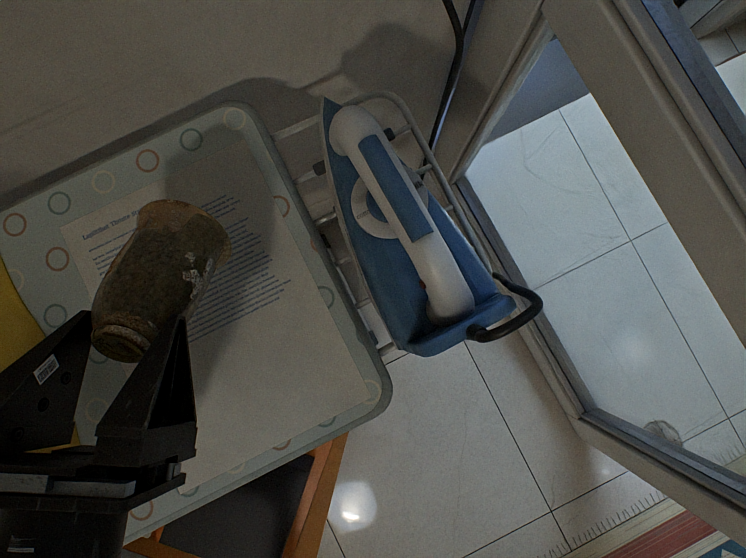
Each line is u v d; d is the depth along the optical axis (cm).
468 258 37.1
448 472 124.9
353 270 129.2
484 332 26.1
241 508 100.1
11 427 23.4
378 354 43.2
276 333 42.5
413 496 124.5
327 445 111.0
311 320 42.6
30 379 24.5
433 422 126.0
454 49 72.2
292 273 42.9
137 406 22.9
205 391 42.1
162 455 23.8
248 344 42.4
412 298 36.3
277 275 42.9
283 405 42.0
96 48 36.0
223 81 47.5
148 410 22.7
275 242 43.1
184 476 27.2
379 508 124.2
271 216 43.3
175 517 41.5
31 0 30.0
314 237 43.4
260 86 51.6
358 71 58.8
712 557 122.7
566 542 123.2
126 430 21.8
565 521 123.9
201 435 41.8
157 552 49.2
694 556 122.8
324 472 84.6
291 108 59.6
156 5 34.9
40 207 43.5
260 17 41.3
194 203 43.4
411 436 125.7
